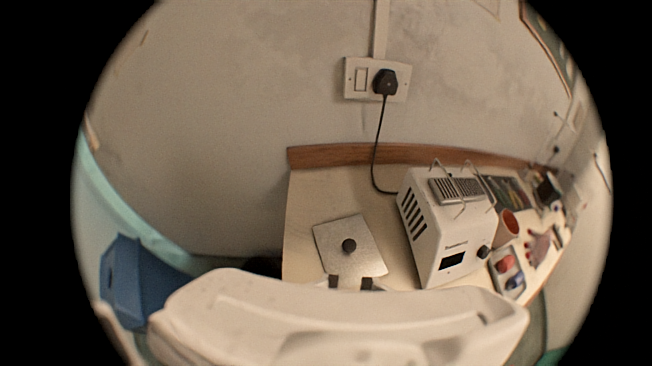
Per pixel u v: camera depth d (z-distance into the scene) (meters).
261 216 0.650
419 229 0.273
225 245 0.875
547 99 0.197
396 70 0.247
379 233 0.338
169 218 0.585
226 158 0.398
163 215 0.557
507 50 0.148
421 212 0.264
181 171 0.388
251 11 0.130
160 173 0.363
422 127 0.392
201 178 0.434
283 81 0.272
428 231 0.243
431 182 0.257
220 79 0.228
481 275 0.265
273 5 0.133
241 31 0.160
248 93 0.274
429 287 0.244
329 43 0.220
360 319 0.065
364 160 0.449
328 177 0.433
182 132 0.290
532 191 0.443
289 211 0.367
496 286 0.238
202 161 0.384
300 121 0.355
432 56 0.234
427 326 0.058
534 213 0.365
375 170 0.453
